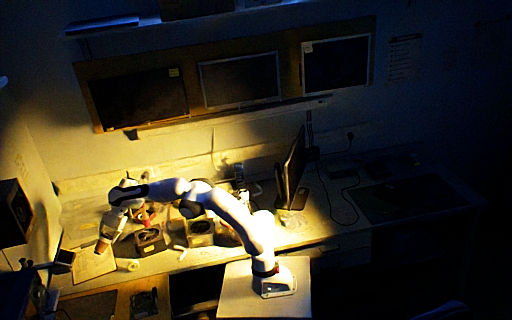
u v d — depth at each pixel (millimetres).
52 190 2652
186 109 2432
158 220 2639
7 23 2186
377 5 2501
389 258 2969
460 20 2649
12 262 1965
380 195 2563
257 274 2055
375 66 2689
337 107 2780
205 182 1990
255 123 2721
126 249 2441
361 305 2906
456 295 2901
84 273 2308
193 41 2397
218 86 2398
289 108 2638
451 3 2584
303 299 2058
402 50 2670
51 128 2489
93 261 2381
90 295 2153
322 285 2932
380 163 2851
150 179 2776
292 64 2556
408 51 2681
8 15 2170
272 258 2035
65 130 2510
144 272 2268
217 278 2778
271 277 2061
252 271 2081
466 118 3022
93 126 2530
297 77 2603
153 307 2057
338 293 2956
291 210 2579
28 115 2429
